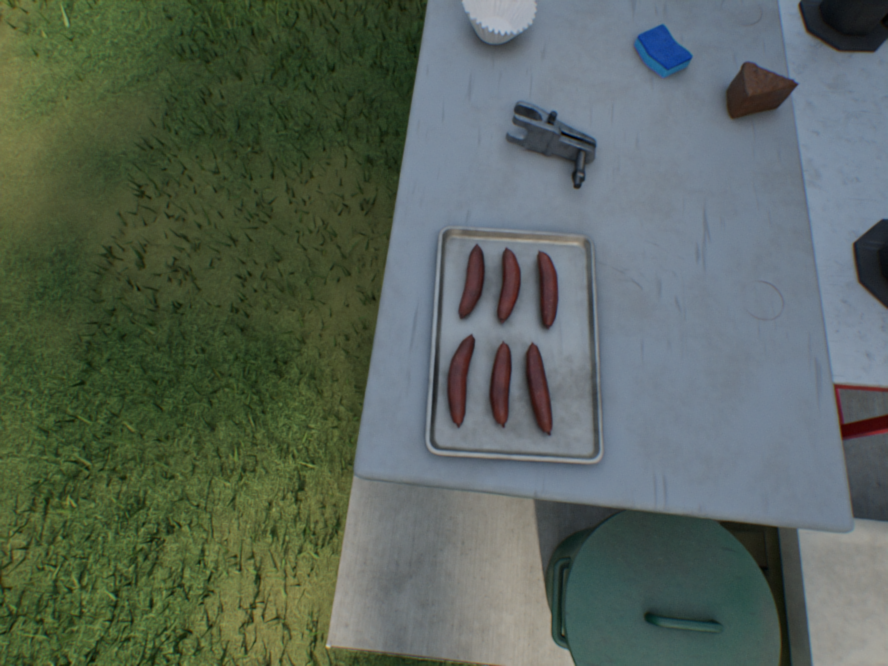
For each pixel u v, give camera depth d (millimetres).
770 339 886
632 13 1124
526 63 1070
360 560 1431
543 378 819
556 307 866
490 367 853
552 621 1066
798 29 1226
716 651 969
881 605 1070
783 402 850
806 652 1052
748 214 966
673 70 1059
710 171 995
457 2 1120
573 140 962
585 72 1066
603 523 1071
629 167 993
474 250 895
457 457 806
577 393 843
